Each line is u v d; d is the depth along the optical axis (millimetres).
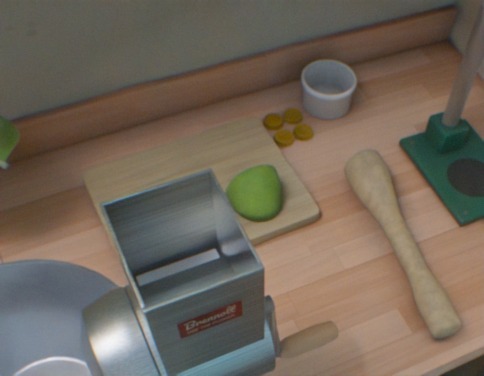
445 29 994
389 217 772
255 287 398
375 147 885
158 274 478
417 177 863
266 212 771
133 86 829
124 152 850
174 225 450
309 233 802
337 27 909
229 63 864
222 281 375
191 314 390
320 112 892
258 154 839
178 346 419
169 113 884
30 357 685
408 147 873
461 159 868
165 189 412
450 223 826
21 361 681
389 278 777
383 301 760
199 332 416
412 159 869
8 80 740
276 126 884
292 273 771
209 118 892
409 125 912
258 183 748
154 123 880
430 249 803
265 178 751
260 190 751
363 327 740
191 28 797
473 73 762
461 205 827
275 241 793
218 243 492
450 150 876
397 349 729
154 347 446
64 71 765
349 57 952
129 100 832
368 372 712
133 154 849
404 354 726
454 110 818
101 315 453
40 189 809
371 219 820
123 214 414
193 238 475
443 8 962
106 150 850
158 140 865
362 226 814
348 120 908
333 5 870
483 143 888
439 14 958
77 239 774
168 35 790
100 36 747
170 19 771
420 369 718
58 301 672
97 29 737
